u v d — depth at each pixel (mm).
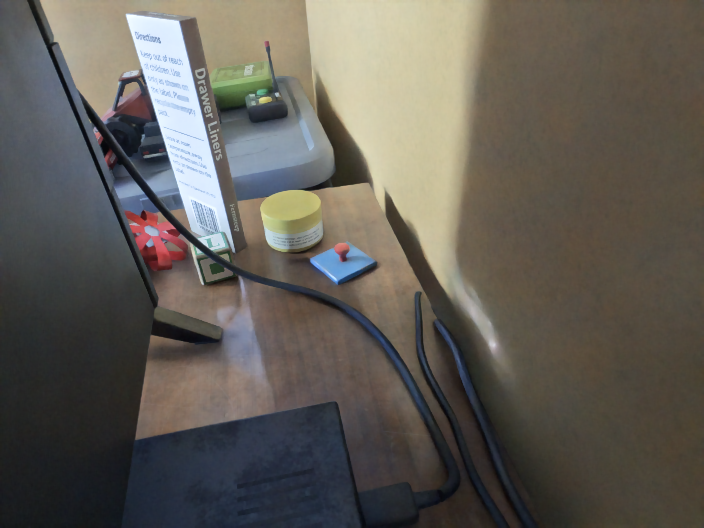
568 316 239
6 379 142
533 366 283
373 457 293
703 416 166
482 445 296
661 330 179
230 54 1091
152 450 260
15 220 163
